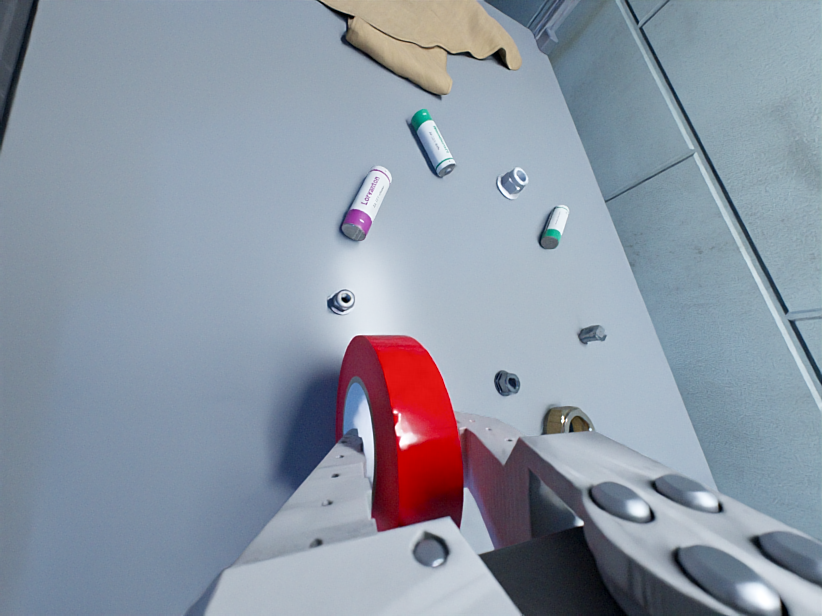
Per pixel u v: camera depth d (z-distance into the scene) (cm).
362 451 7.8
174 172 12.4
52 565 7.9
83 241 10.3
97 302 10.0
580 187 30.3
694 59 31.2
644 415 23.0
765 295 26.7
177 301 11.0
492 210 22.0
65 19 12.3
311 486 5.5
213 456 10.1
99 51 12.5
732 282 28.6
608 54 39.2
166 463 9.5
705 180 30.4
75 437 8.8
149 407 9.8
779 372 26.0
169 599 8.7
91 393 9.2
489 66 29.2
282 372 12.0
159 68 13.5
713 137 29.8
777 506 26.1
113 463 9.0
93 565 8.2
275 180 14.5
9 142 10.2
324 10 20.2
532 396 18.0
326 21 19.9
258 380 11.5
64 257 9.9
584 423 17.6
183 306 11.1
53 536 8.0
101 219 10.7
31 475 8.2
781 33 25.8
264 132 15.0
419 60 21.6
